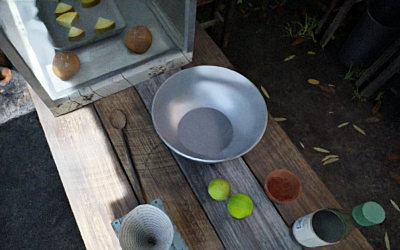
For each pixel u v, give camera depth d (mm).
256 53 1839
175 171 579
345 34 1898
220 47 1865
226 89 608
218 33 1918
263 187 563
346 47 1720
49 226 1399
